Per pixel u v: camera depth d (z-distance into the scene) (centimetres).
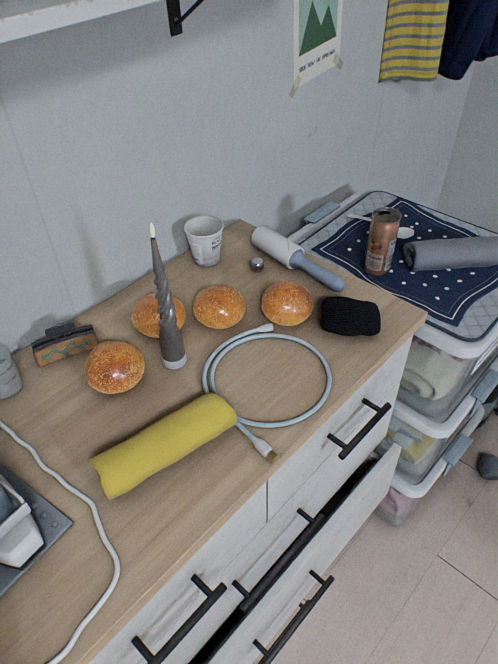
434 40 122.2
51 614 58.4
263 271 99.9
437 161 180.1
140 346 86.6
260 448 71.0
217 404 71.5
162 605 67.4
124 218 91.1
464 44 130.3
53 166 77.1
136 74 80.1
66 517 65.5
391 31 122.8
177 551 62.9
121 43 76.1
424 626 132.4
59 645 56.3
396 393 105.8
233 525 72.9
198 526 64.9
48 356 83.0
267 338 87.4
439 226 119.9
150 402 78.4
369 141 140.3
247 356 84.6
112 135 81.9
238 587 83.4
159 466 67.5
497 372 122.4
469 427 142.4
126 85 79.7
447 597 137.0
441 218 122.4
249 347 86.0
